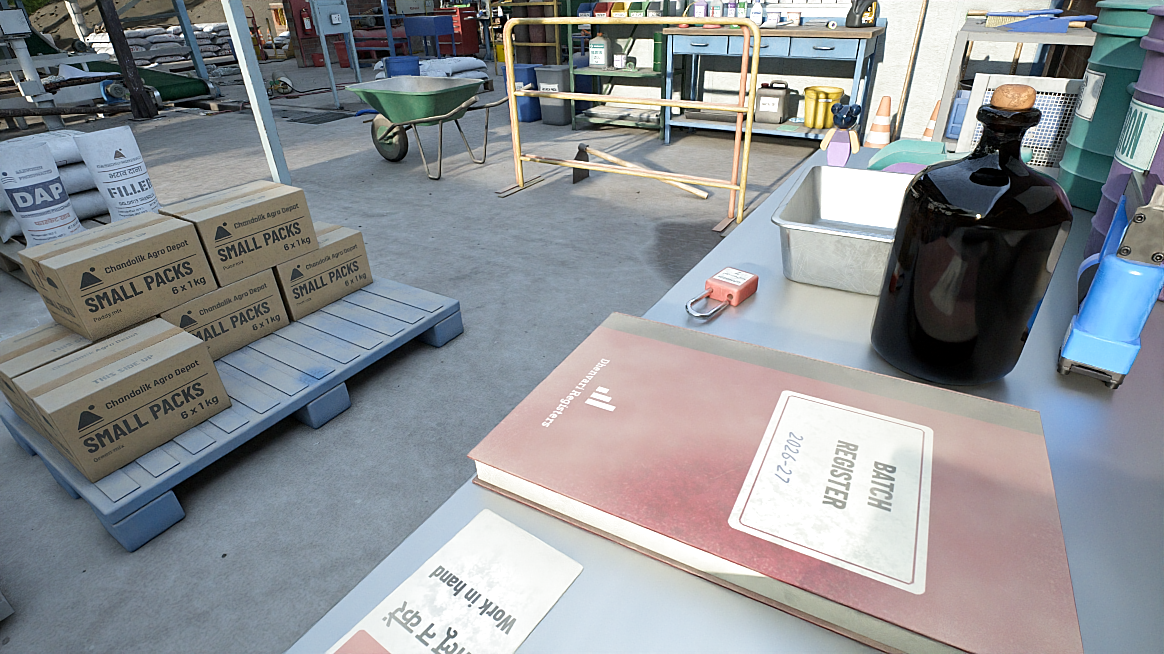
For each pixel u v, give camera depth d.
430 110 3.859
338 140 5.342
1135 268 0.397
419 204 3.603
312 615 1.211
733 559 0.286
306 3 11.311
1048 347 0.485
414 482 1.544
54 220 2.716
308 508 1.471
